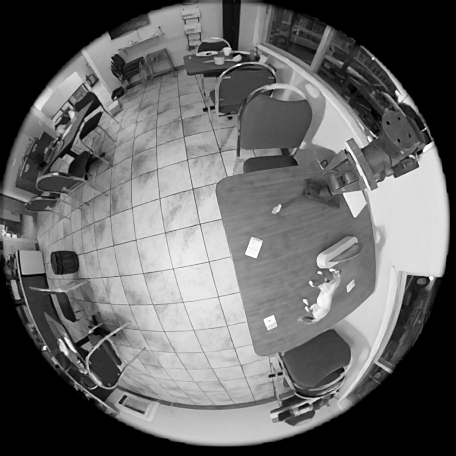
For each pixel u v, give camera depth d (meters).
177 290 1.140
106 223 1.217
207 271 1.163
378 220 0.433
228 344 1.063
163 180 1.266
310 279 0.431
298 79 0.554
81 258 1.162
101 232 1.205
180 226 1.211
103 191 1.265
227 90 0.632
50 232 1.202
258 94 0.413
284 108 0.457
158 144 1.325
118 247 1.186
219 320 1.103
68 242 1.185
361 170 0.149
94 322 0.993
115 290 1.126
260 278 0.435
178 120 1.370
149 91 1.510
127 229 1.209
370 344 0.293
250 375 0.982
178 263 1.171
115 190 1.263
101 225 1.215
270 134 0.618
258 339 0.403
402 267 0.249
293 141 0.670
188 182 1.260
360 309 0.530
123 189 1.262
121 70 0.874
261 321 0.414
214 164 1.282
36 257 0.886
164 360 1.013
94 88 1.928
